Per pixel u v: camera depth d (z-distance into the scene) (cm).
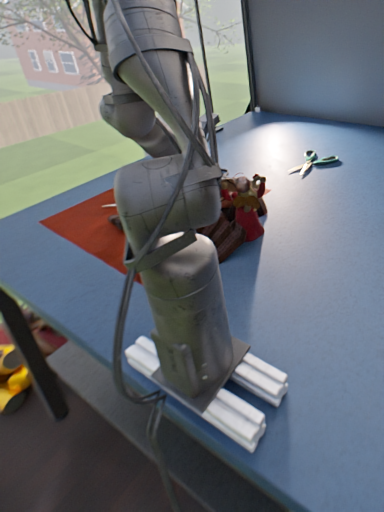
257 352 53.3
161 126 62.6
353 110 159.3
